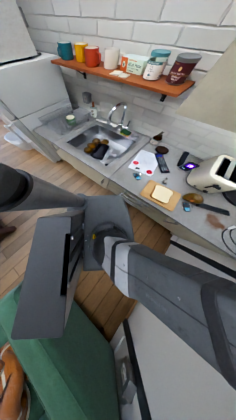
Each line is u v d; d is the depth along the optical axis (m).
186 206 0.670
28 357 0.554
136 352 0.731
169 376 0.559
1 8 0.555
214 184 0.605
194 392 0.478
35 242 0.290
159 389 0.552
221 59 0.272
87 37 0.697
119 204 0.517
